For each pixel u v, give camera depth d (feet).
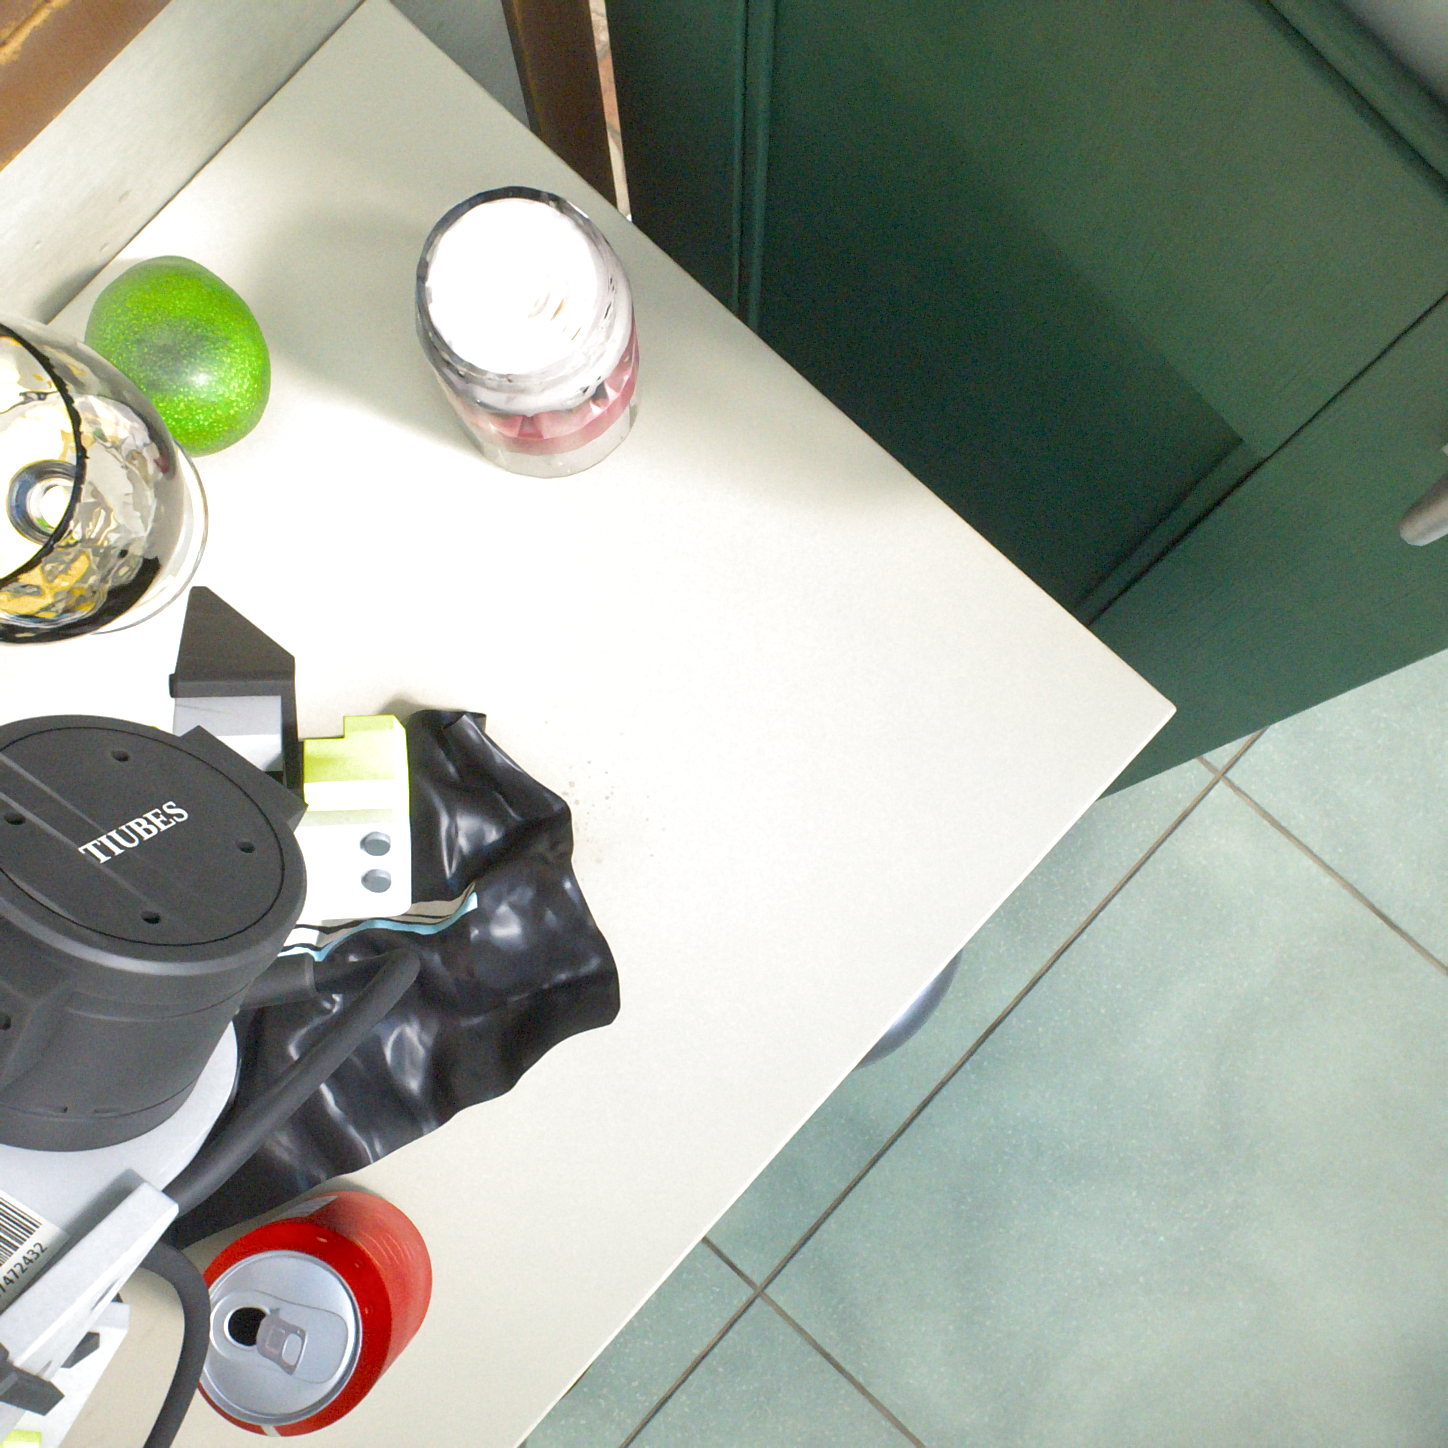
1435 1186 5.060
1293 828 5.158
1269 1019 5.104
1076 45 1.957
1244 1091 5.084
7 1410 0.972
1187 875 5.145
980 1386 5.002
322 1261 2.012
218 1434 2.346
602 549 2.464
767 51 2.702
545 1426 4.990
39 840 0.962
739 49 2.734
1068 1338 5.015
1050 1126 5.072
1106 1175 5.059
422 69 2.531
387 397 2.485
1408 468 2.040
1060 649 2.451
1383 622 2.378
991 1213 5.048
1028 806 2.430
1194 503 2.617
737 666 2.448
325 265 2.503
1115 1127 5.073
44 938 0.921
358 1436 2.346
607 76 5.379
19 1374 0.876
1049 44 1.999
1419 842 5.155
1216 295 2.100
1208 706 3.183
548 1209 2.375
